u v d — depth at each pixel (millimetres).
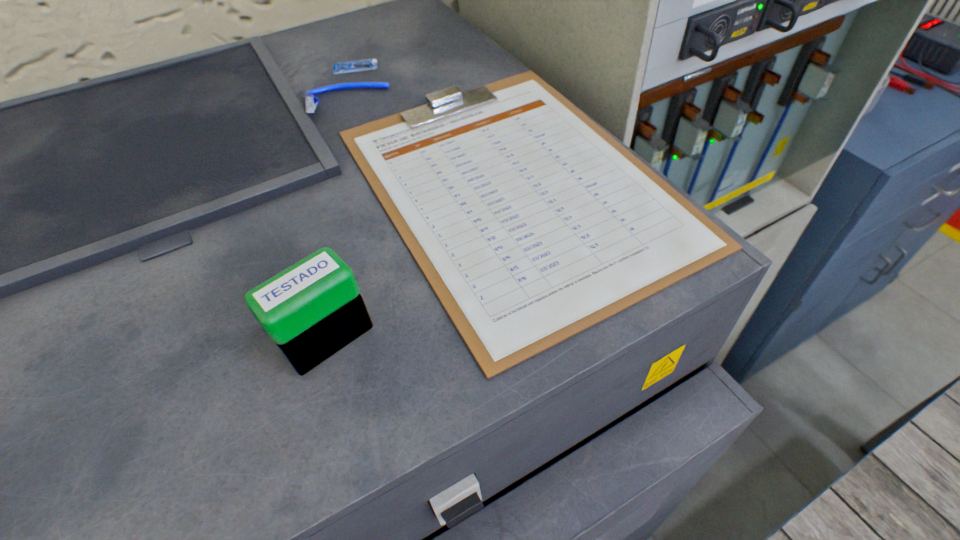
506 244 412
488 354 349
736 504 1407
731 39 547
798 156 1003
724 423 470
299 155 489
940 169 1073
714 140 847
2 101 624
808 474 1451
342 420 325
